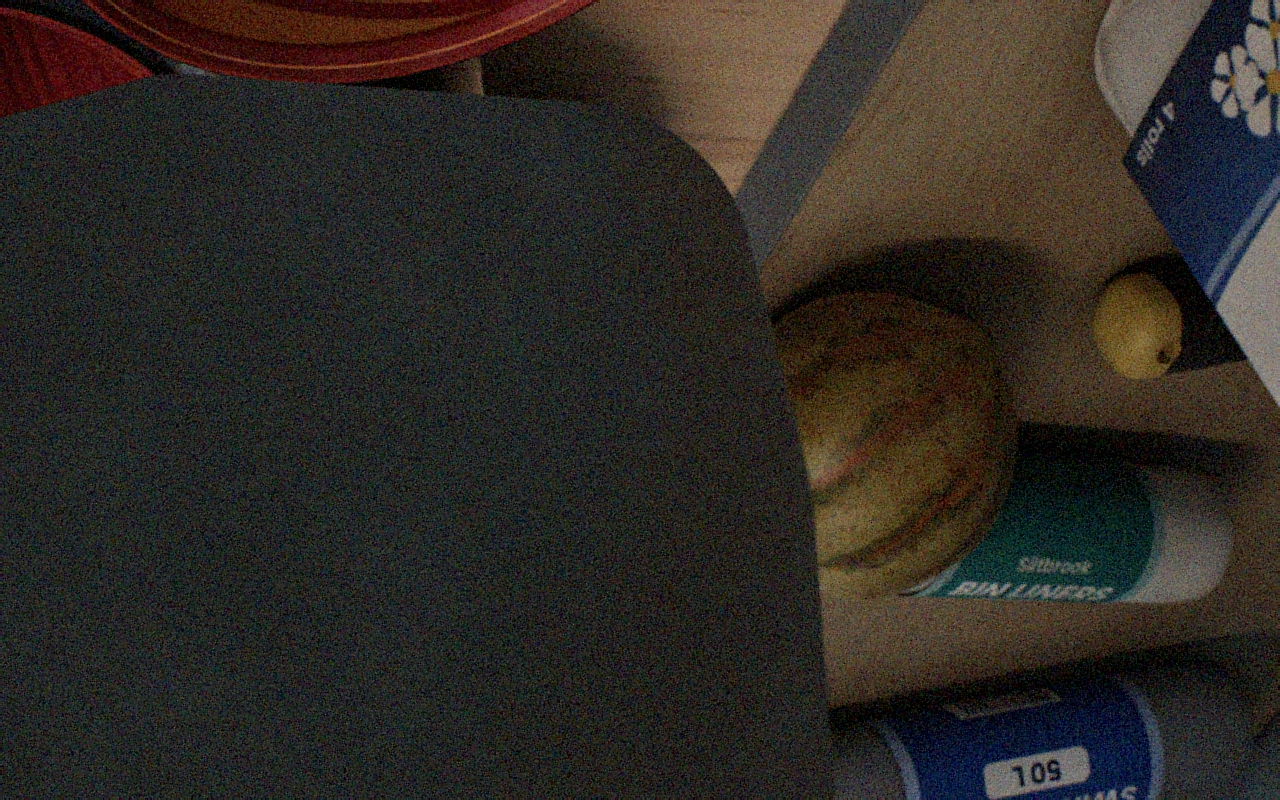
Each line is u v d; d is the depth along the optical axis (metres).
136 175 0.078
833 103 0.966
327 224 0.072
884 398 0.968
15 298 0.065
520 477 0.052
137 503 0.051
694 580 0.051
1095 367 1.115
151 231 0.071
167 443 0.054
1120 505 1.124
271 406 0.057
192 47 0.285
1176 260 1.084
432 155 0.081
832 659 1.199
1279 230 0.900
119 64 0.284
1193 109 0.928
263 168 0.079
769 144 0.993
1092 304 1.085
